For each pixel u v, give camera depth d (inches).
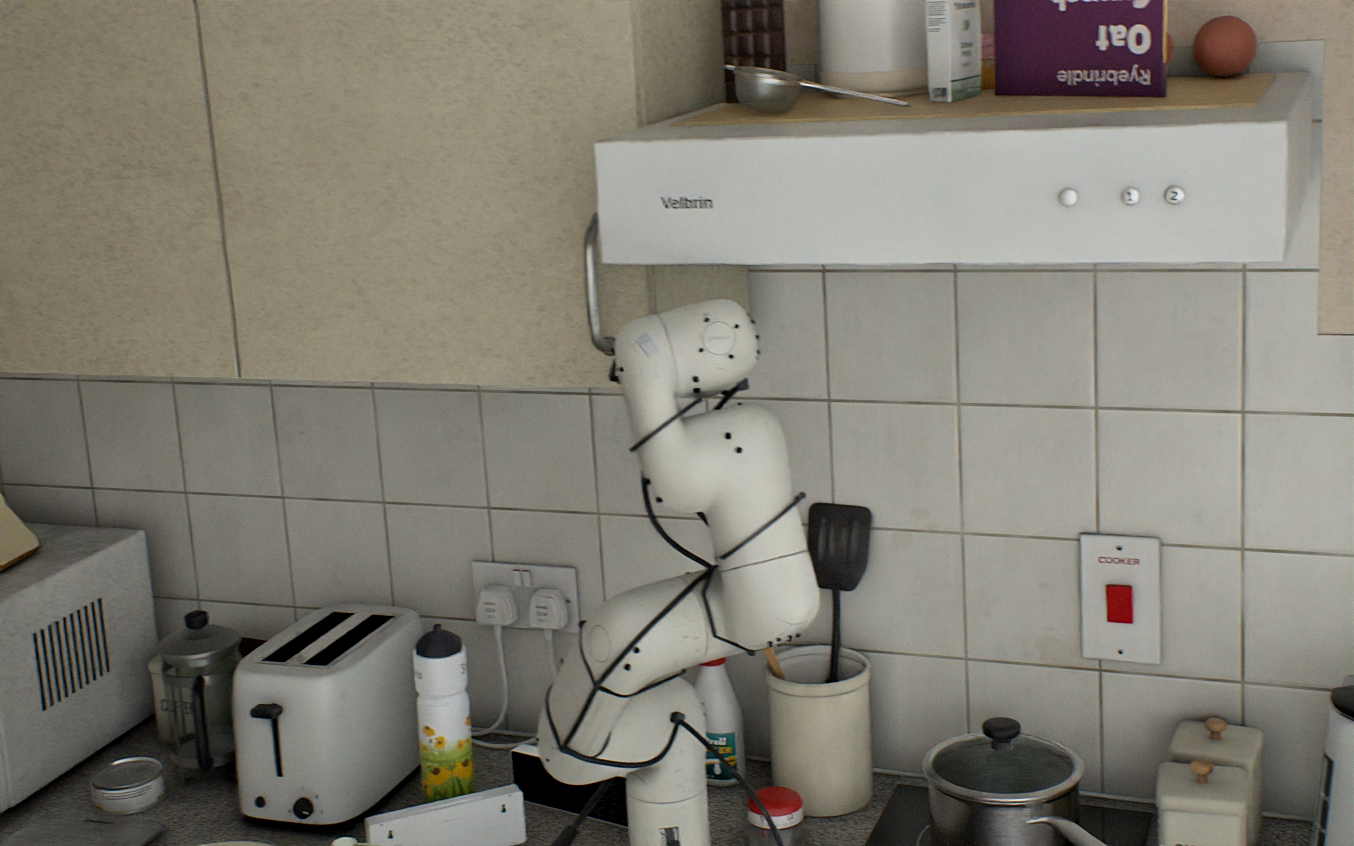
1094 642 83.70
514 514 93.35
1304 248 77.05
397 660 89.83
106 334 84.50
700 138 66.23
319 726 85.35
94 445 101.80
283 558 99.04
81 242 83.83
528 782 88.24
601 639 64.39
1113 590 82.54
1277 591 80.63
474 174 76.05
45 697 92.72
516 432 92.24
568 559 92.83
